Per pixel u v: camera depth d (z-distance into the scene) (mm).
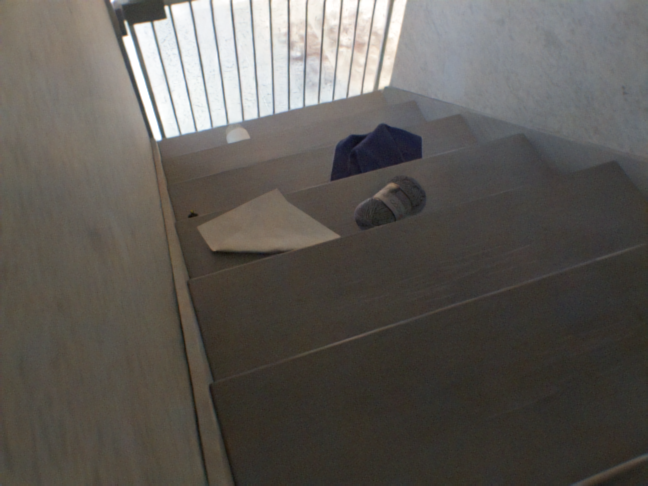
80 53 557
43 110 296
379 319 977
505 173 1393
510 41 1448
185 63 2577
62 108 357
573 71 1264
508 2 1412
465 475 677
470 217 1093
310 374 728
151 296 561
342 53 2663
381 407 712
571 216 1106
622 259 839
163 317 622
